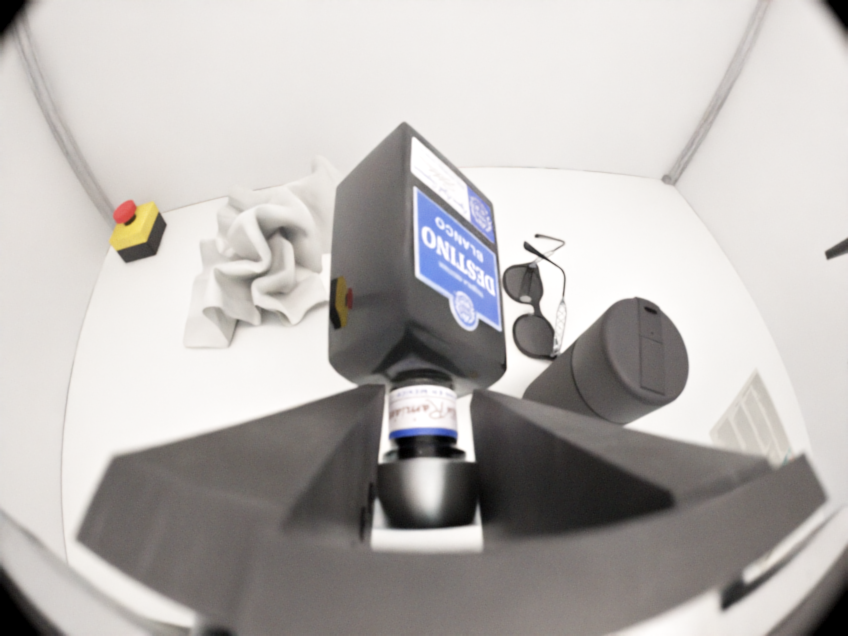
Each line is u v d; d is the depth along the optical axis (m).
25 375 0.178
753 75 0.295
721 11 0.233
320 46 0.299
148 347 0.307
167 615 0.156
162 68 0.241
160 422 0.266
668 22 0.283
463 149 0.488
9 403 0.142
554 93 0.413
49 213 0.228
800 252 0.319
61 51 0.132
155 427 0.262
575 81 0.394
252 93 0.324
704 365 0.360
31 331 0.198
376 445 0.087
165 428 0.264
